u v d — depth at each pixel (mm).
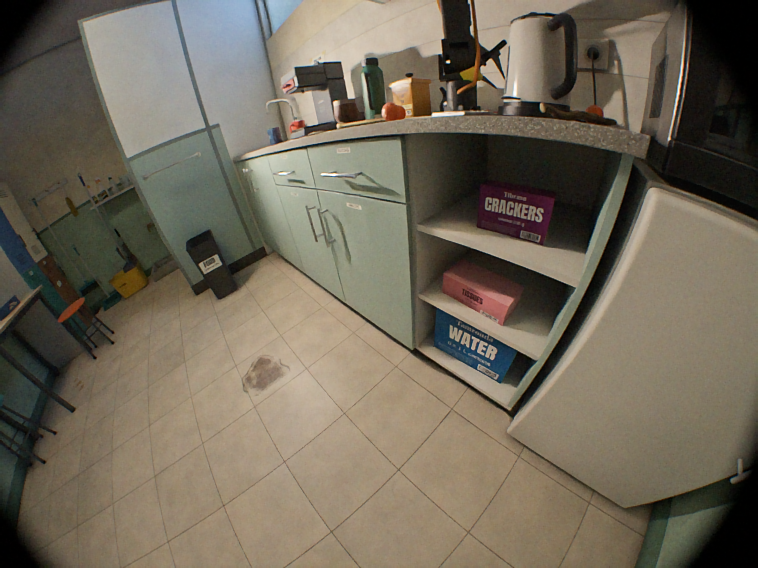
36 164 1017
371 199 646
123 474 620
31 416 701
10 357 527
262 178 1256
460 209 642
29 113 763
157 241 2315
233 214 1727
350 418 833
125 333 1485
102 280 1943
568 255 396
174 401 951
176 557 407
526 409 531
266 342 1217
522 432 572
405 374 950
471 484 572
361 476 656
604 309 277
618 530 298
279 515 565
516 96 358
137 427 822
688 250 146
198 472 675
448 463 643
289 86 798
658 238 176
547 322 553
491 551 401
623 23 211
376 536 500
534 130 254
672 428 202
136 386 1036
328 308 1363
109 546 360
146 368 1149
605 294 281
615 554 252
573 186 562
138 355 1252
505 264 787
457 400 815
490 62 537
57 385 1045
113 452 697
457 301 686
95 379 1092
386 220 646
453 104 360
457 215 611
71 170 1329
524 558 356
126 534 421
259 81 1392
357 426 803
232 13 994
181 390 1005
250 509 578
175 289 1916
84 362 1246
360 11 695
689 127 111
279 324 1317
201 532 495
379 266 795
